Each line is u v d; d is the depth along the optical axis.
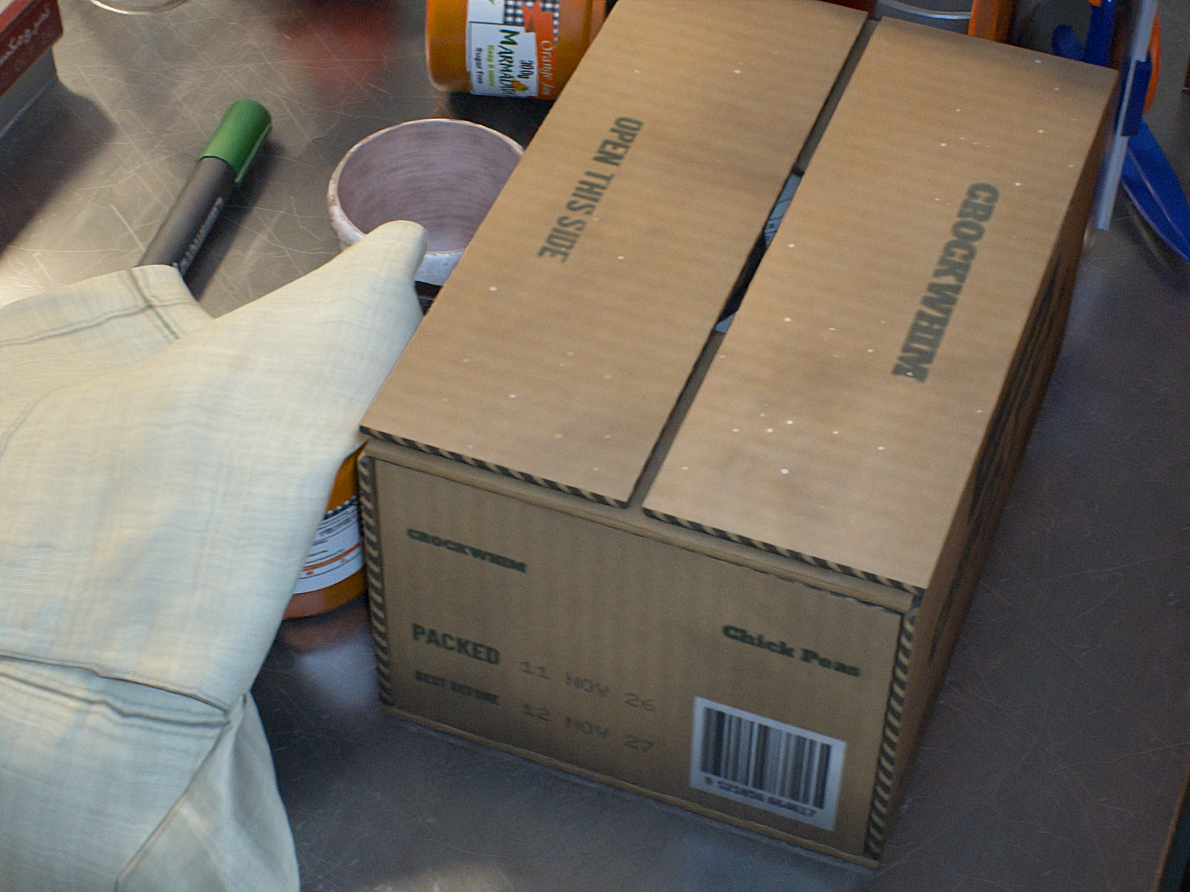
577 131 0.764
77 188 0.940
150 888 0.729
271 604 0.725
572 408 0.683
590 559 0.678
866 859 0.732
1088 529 0.827
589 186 0.746
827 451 0.672
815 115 0.770
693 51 0.791
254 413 0.741
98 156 0.953
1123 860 0.737
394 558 0.712
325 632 0.794
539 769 0.758
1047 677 0.784
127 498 0.748
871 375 0.692
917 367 0.695
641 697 0.715
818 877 0.732
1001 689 0.781
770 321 0.707
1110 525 0.828
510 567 0.695
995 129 0.766
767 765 0.716
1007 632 0.796
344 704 0.774
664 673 0.702
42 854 0.742
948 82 0.782
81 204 0.934
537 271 0.720
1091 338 0.889
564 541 0.677
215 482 0.734
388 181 0.877
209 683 0.718
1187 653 0.791
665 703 0.713
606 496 0.661
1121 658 0.789
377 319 0.759
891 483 0.665
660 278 0.719
